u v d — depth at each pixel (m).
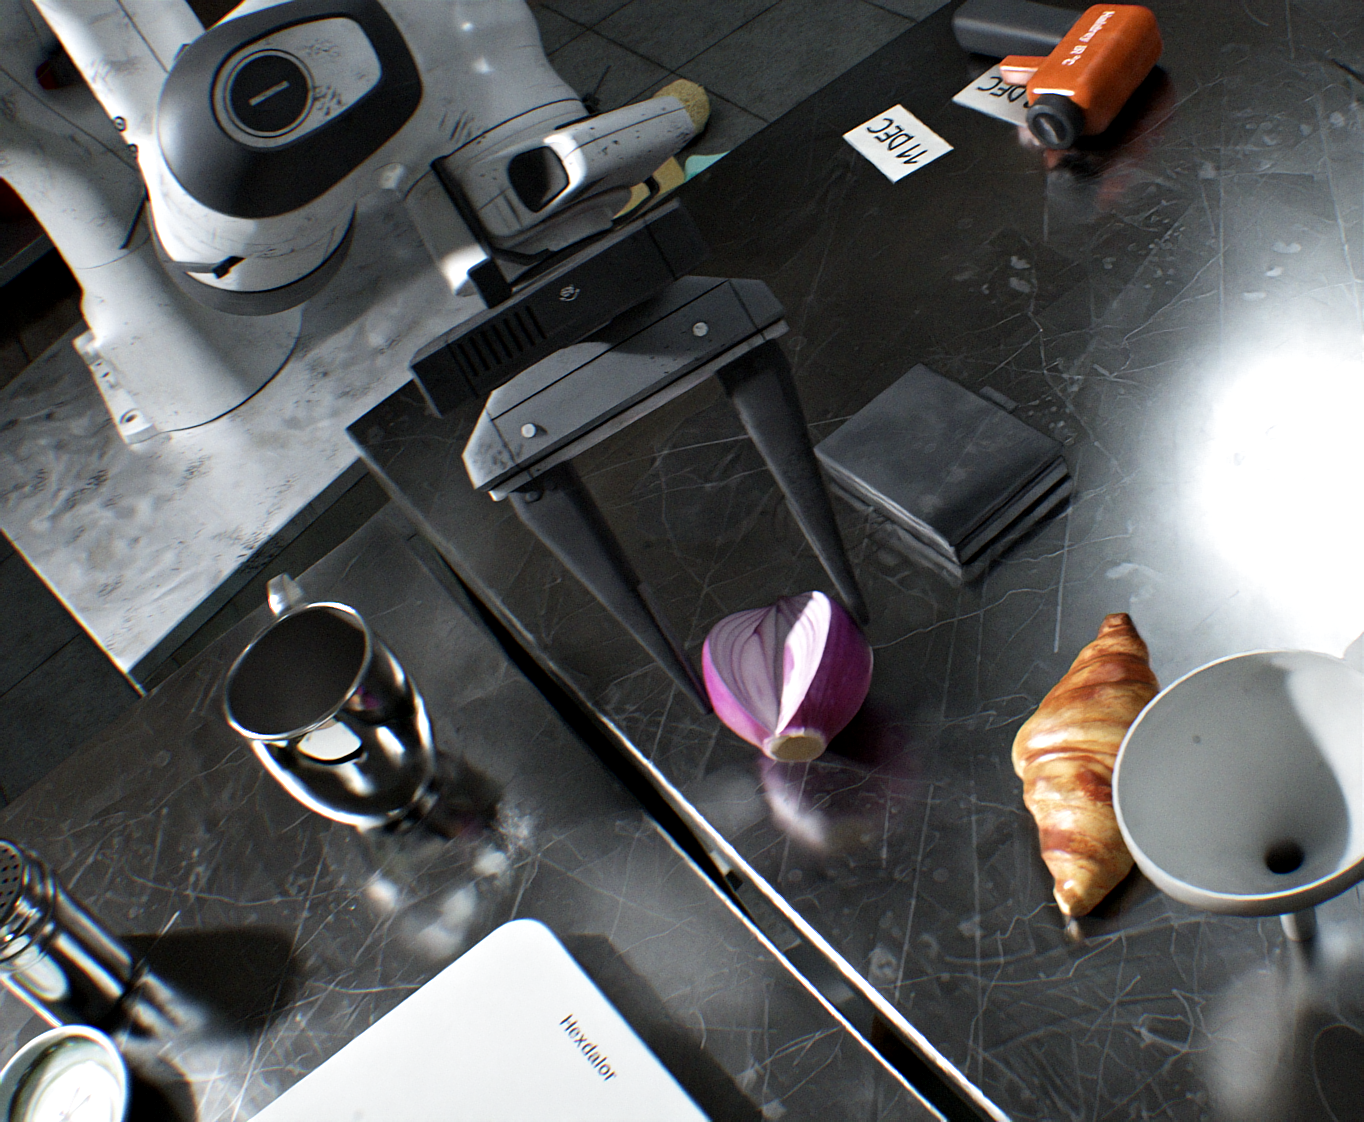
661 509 0.923
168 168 0.688
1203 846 0.611
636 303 0.705
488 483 0.754
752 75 2.919
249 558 1.107
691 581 0.879
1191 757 0.625
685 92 2.785
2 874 0.766
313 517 1.135
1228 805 0.625
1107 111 1.034
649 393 0.763
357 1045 0.738
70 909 0.786
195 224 0.714
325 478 1.141
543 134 0.733
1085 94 1.022
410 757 0.828
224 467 1.183
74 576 1.145
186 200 0.695
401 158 0.737
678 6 3.173
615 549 0.765
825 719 0.741
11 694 2.316
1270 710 0.627
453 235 0.738
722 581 0.873
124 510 1.183
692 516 0.913
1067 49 1.052
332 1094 0.721
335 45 0.701
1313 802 0.620
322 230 0.740
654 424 0.974
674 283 0.756
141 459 1.222
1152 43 1.067
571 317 0.700
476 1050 0.723
